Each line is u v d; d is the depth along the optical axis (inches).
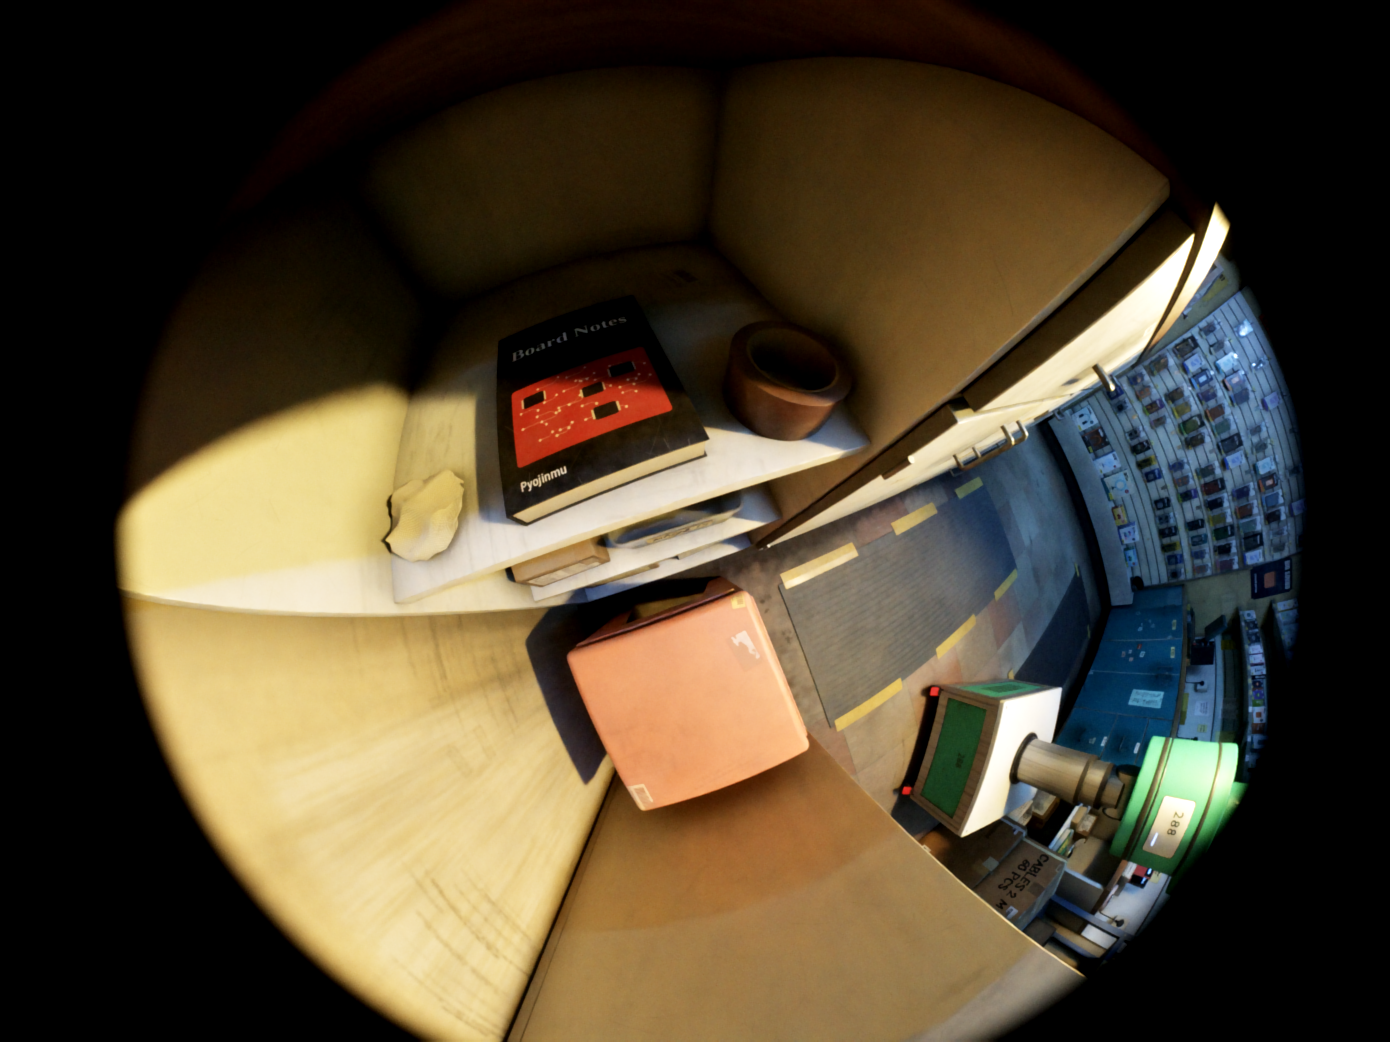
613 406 6.90
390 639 5.60
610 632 13.68
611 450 6.53
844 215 4.75
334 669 3.04
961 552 34.84
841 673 28.73
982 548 35.60
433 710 6.09
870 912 2.71
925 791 20.34
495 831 5.04
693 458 7.69
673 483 7.48
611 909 4.42
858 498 14.96
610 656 11.95
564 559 13.37
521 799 7.38
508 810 6.34
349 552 4.22
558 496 6.32
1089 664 29.62
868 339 6.76
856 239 5.01
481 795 5.73
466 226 6.03
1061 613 34.16
